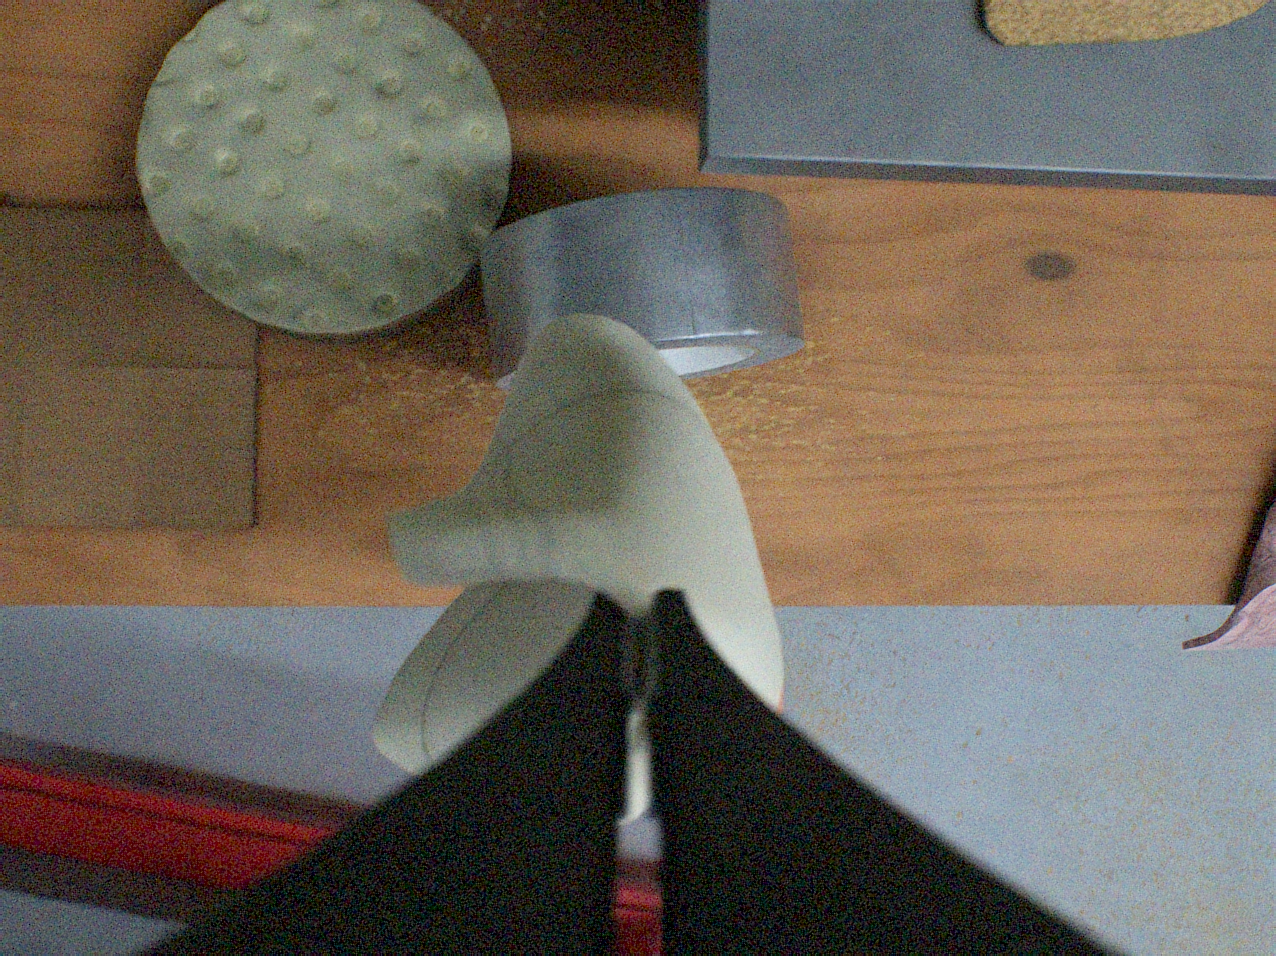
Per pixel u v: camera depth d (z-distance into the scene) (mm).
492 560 126
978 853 1269
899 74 287
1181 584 466
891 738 1265
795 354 455
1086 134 291
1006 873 1271
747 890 70
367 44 415
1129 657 1296
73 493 422
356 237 412
